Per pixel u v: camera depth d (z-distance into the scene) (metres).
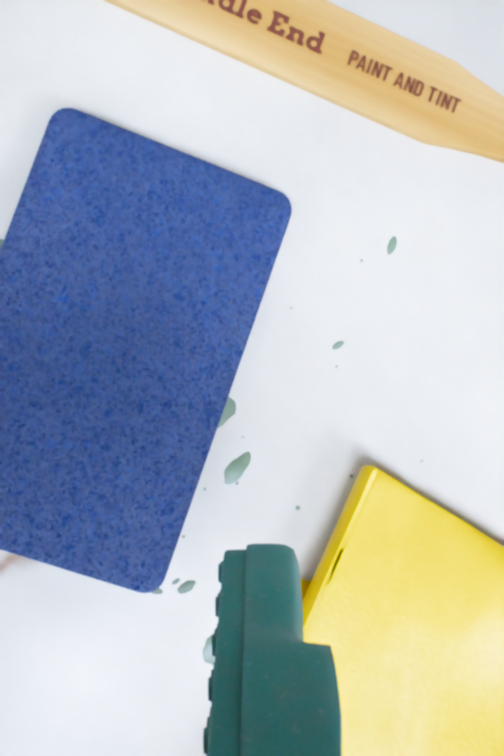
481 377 0.287
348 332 0.278
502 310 0.288
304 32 0.274
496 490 0.287
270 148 0.275
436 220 0.285
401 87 0.279
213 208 0.261
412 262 0.283
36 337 0.250
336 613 0.259
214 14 0.268
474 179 0.288
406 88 0.280
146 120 0.268
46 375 0.251
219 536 0.269
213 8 0.268
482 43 0.289
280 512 0.273
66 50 0.264
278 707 0.095
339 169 0.279
